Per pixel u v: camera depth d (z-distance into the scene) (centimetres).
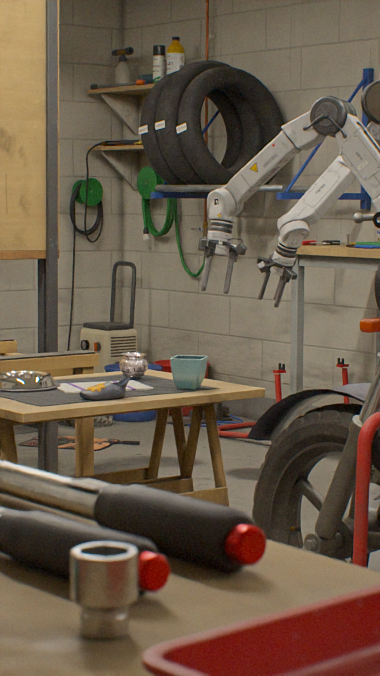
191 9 732.9
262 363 704.8
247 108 679.2
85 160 771.5
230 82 657.3
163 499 79.1
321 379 672.5
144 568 68.9
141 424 693.5
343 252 572.3
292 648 57.9
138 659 61.5
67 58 759.1
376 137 435.2
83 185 760.6
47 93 517.5
